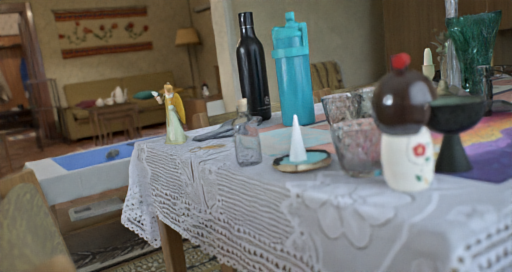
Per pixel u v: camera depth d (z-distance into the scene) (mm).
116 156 2339
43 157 5537
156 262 2087
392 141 452
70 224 2274
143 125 6949
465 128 481
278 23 3765
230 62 3541
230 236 688
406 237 388
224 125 1021
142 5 7727
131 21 7641
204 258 2063
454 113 471
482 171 493
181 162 796
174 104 932
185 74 8281
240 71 1067
